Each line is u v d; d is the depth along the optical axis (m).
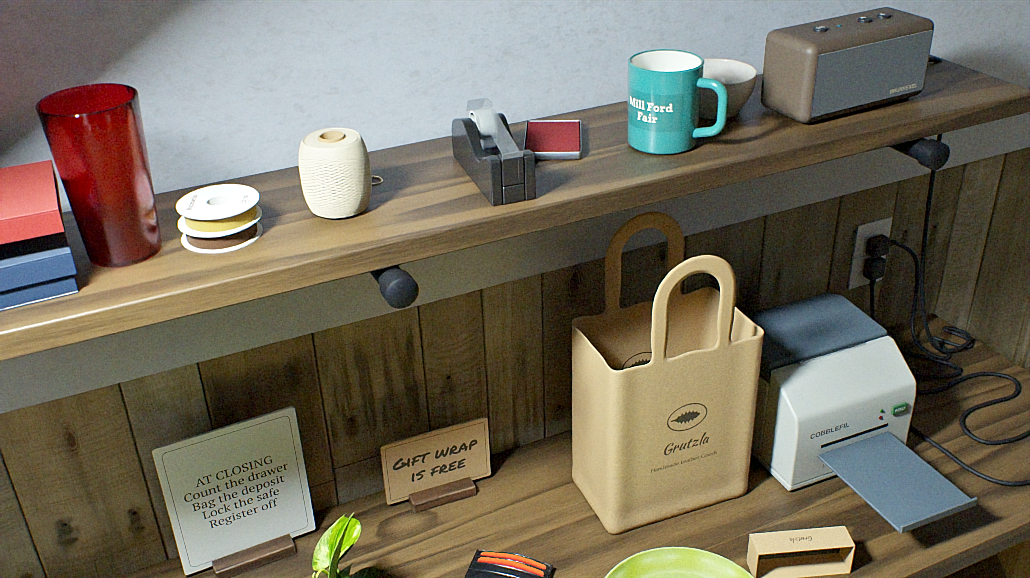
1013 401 1.548
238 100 1.088
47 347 0.875
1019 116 1.617
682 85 1.094
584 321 1.306
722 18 1.310
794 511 1.355
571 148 1.139
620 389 1.208
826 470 1.392
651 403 1.240
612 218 1.355
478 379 1.406
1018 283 1.851
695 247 1.472
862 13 1.247
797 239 1.554
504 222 1.021
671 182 1.091
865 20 1.211
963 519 1.332
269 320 1.202
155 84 1.044
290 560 1.305
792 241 1.551
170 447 1.186
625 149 1.156
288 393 1.283
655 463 1.291
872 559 1.276
